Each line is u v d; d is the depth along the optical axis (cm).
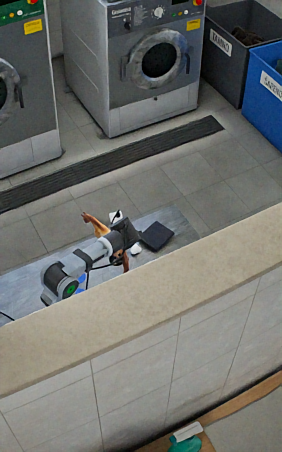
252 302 124.9
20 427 112.0
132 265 207.5
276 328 147.1
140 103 368.5
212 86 419.3
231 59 381.6
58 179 355.6
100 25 318.0
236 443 159.4
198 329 119.9
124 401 129.1
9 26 280.8
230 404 168.3
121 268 206.6
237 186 351.5
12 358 101.1
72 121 392.7
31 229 328.9
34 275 204.4
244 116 395.6
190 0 326.7
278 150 373.5
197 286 111.8
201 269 114.5
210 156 369.3
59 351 102.2
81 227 329.9
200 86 420.2
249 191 348.8
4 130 328.2
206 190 349.2
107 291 111.0
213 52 398.9
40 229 328.9
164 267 114.8
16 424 110.0
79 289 199.5
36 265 207.4
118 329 105.4
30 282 202.4
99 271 205.8
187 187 350.8
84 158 367.9
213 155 369.9
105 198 344.8
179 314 108.0
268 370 173.5
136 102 366.1
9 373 99.0
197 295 110.4
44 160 361.6
